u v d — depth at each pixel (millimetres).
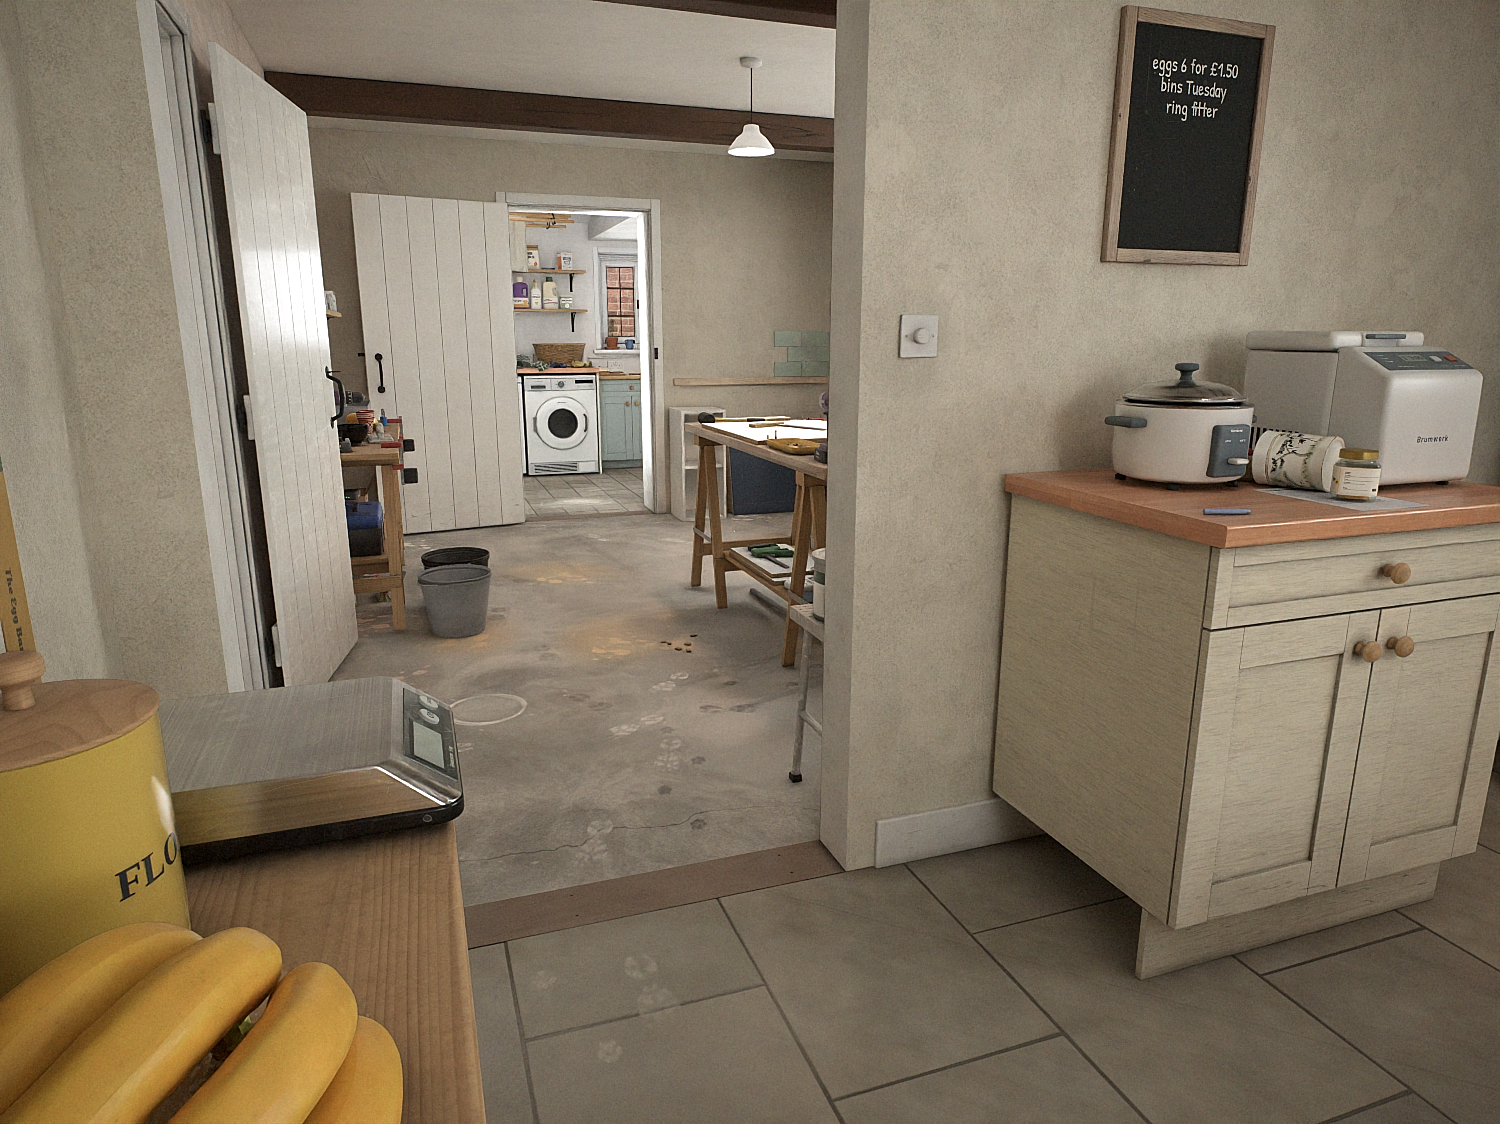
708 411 6109
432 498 5792
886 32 1789
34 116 1388
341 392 3489
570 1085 1566
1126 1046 1654
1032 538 2032
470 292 5659
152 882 441
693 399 6392
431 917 516
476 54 3902
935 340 1956
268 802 565
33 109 1386
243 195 2678
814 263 6471
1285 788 1754
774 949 1911
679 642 3796
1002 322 2010
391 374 5533
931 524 2060
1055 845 2302
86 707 430
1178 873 1705
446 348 5656
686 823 2398
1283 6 2075
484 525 5985
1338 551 1654
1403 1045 1657
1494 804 2506
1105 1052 1640
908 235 1894
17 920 399
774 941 1936
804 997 1773
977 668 2187
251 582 2839
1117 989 1796
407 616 4135
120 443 1514
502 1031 1686
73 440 1440
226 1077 311
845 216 1931
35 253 1349
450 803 603
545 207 5836
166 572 1577
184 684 1624
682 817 2428
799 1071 1597
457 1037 428
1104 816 1881
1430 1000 1769
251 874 556
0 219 1239
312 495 3231
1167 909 1736
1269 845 1774
